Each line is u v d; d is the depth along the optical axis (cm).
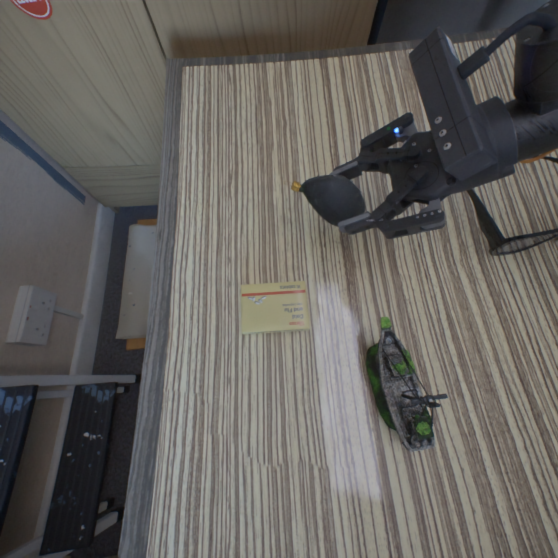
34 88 77.7
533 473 36.9
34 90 78.2
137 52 70.2
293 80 58.0
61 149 95.5
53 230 98.9
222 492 36.8
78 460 79.9
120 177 107.8
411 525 35.5
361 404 39.4
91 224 118.0
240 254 46.7
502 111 28.8
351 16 66.0
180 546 35.4
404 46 59.8
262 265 46.0
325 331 42.5
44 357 92.5
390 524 35.5
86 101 80.8
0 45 69.2
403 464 37.3
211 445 38.3
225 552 35.1
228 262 46.3
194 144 53.8
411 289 44.2
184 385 40.7
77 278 108.0
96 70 73.7
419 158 34.0
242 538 35.4
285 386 40.3
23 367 85.6
